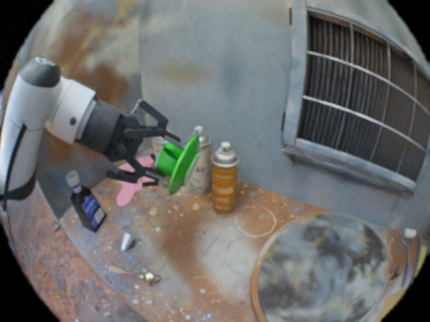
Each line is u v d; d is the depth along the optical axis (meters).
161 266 0.405
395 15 0.107
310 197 0.568
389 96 0.296
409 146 0.296
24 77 0.077
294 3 0.279
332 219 0.424
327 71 0.371
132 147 0.299
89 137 0.233
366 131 0.370
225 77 0.522
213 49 0.493
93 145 0.244
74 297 0.721
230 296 0.348
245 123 0.564
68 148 0.482
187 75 0.576
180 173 0.322
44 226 1.203
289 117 0.427
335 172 0.488
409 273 0.191
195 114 0.636
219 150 0.467
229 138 0.617
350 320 0.170
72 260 1.032
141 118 0.753
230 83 0.524
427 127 0.219
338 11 0.235
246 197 0.609
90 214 0.437
